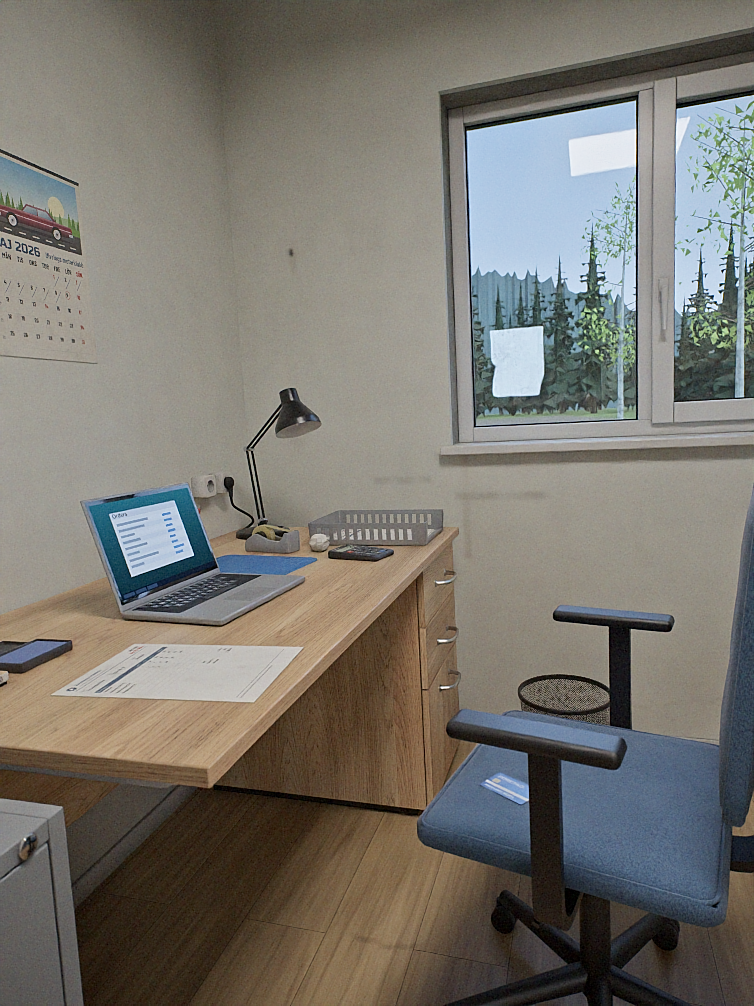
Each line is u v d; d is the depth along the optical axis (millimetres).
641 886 921
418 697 1814
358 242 2225
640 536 2093
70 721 863
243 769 2003
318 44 2179
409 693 1820
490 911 1514
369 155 2178
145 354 1881
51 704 920
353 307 2258
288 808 1948
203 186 2181
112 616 1332
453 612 2152
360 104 2166
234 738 792
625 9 1923
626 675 1389
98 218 1711
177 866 1723
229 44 2263
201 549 1564
